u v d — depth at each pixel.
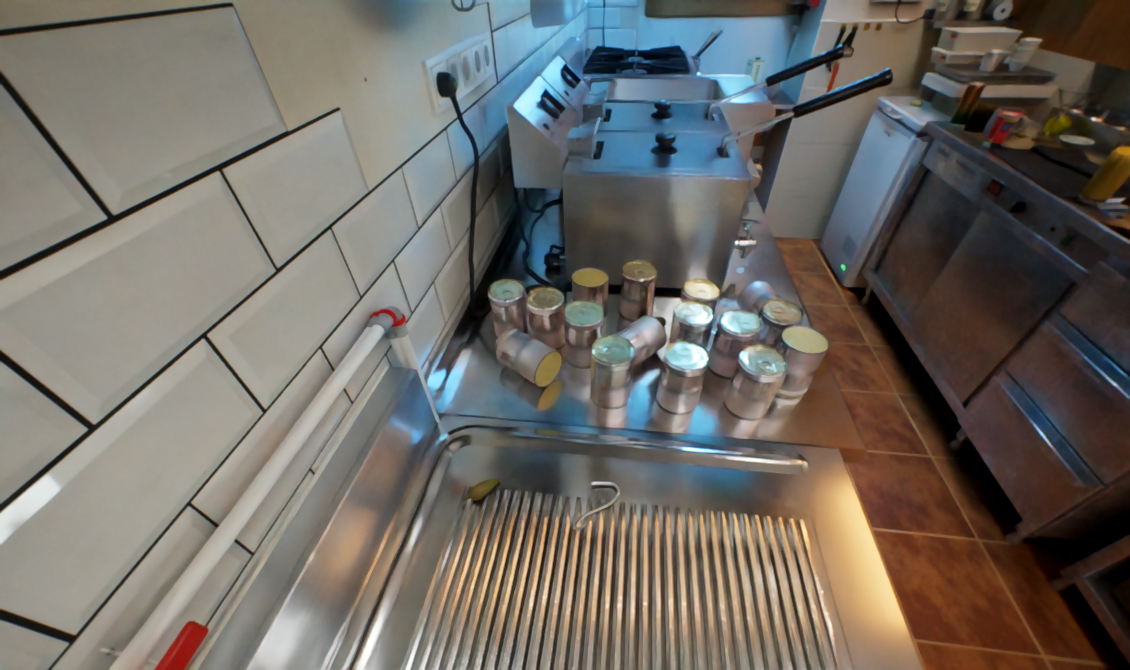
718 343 0.796
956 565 1.383
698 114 1.163
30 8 0.253
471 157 0.932
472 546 0.574
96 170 0.284
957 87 1.819
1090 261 1.199
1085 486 1.146
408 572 0.553
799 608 0.512
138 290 0.313
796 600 0.518
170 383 0.342
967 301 1.624
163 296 0.331
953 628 1.255
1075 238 1.244
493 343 0.913
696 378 0.707
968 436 1.538
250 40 0.396
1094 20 1.689
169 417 0.342
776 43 2.605
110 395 0.301
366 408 0.589
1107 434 1.104
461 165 0.882
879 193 2.178
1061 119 1.629
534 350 0.784
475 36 0.909
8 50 0.241
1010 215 1.464
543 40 1.517
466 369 0.857
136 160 0.306
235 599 0.412
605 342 0.745
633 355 0.716
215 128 0.361
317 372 0.506
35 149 0.254
